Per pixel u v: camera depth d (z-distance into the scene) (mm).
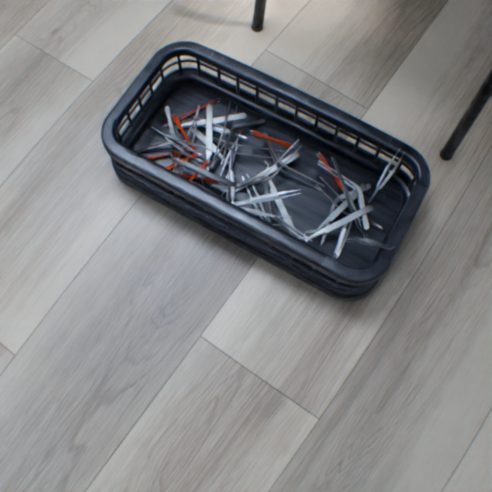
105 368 967
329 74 1130
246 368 968
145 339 982
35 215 1046
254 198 1012
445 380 960
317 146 1073
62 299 1001
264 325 989
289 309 996
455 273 1014
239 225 931
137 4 1184
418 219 1043
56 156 1080
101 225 1040
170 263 1020
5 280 1011
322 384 960
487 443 929
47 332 984
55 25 1172
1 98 1120
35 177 1068
